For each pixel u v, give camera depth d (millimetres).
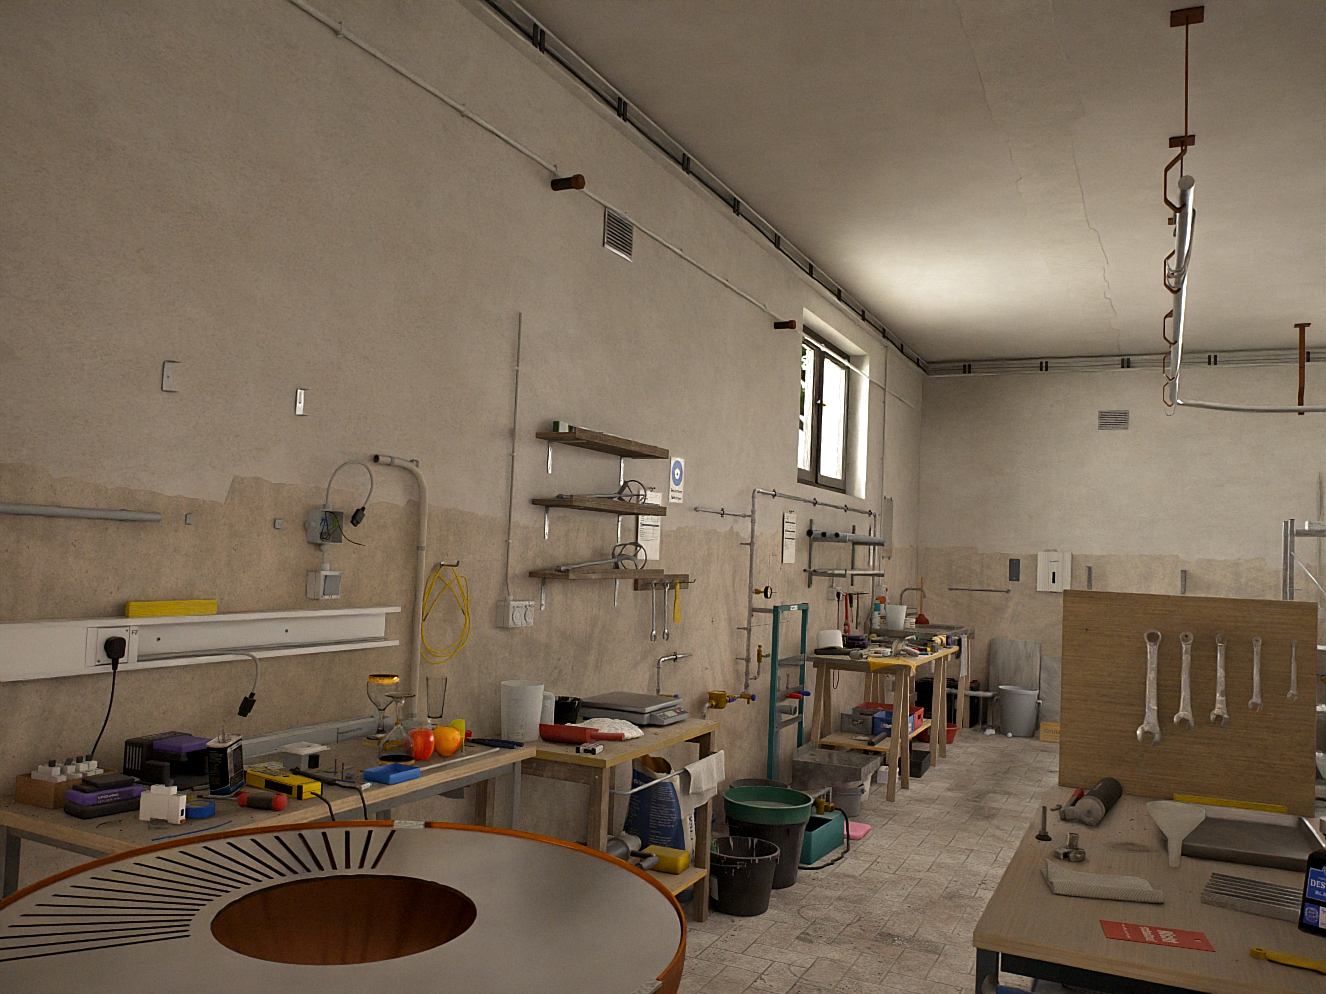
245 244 2518
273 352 2604
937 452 9426
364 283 2895
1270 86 3838
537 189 3680
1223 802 2356
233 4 2470
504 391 3518
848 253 6211
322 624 2764
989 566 9157
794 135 4502
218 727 2466
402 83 3023
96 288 2166
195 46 2375
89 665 2098
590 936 1173
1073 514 8878
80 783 1957
